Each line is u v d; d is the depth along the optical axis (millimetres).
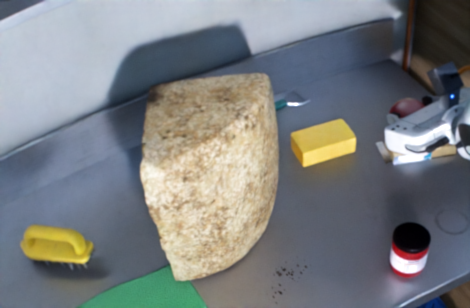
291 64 1311
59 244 1057
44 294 1039
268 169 969
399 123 896
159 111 849
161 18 1074
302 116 1311
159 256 1088
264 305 1030
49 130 1127
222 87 881
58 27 961
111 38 1048
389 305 1032
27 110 1059
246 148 873
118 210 1153
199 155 815
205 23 1138
